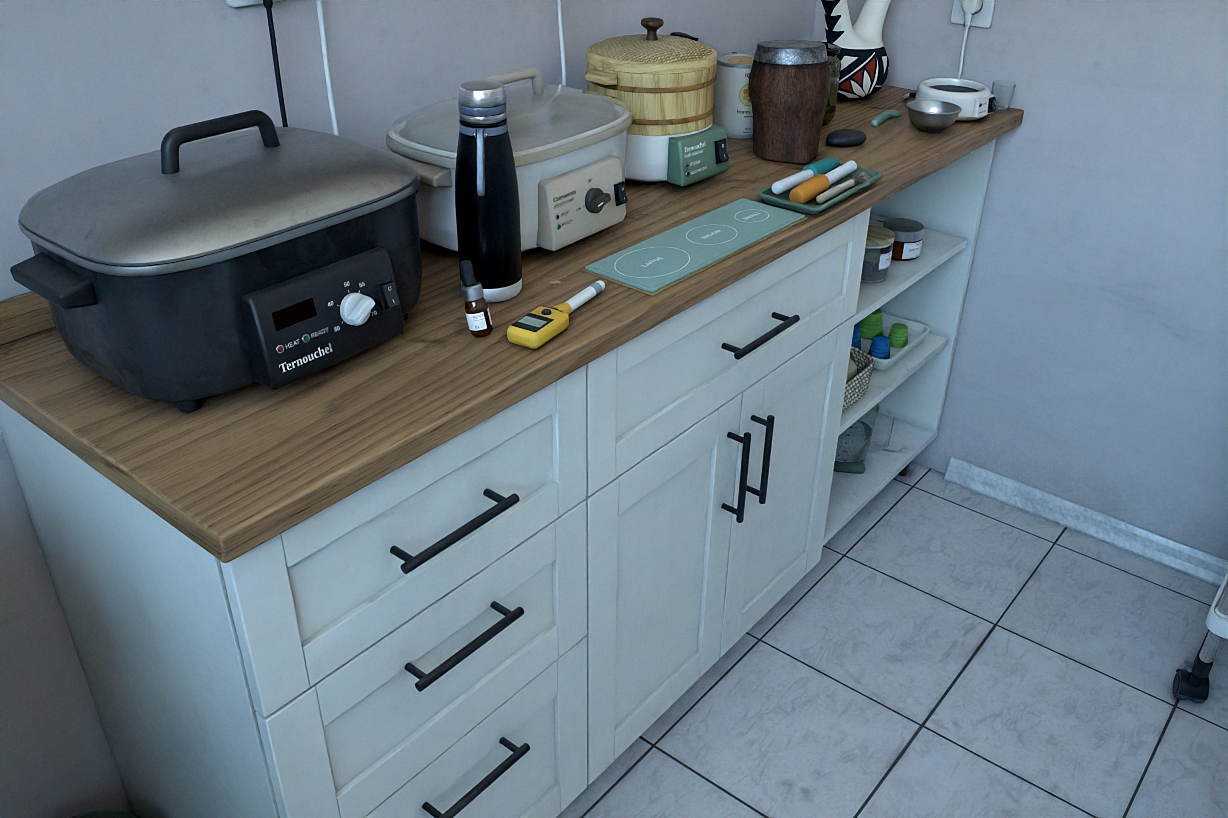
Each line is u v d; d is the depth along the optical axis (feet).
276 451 3.055
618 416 4.187
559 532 4.089
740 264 4.373
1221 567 6.878
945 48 6.755
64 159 3.609
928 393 7.721
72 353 3.368
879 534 7.354
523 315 3.872
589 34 5.504
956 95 6.195
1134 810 5.350
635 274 4.156
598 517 4.282
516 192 3.814
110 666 4.035
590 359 3.748
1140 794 5.438
